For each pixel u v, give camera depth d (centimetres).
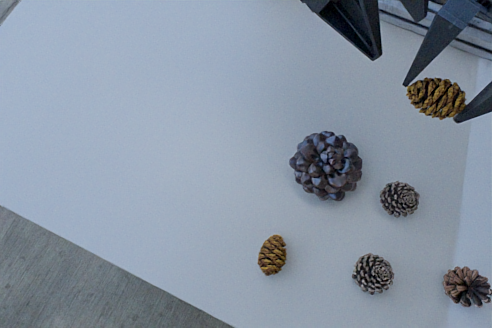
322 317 48.6
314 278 50.1
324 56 61.3
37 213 52.9
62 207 53.2
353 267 50.6
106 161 55.4
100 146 56.2
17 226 131.2
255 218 52.7
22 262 127.3
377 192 53.9
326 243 51.6
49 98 58.7
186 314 122.1
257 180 54.5
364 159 55.5
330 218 52.7
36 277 125.7
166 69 60.4
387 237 51.9
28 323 121.2
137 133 56.8
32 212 53.0
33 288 124.6
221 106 58.3
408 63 60.9
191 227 52.3
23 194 53.8
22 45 61.9
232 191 54.0
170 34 62.6
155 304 123.0
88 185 54.2
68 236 51.9
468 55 61.4
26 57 61.2
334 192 49.4
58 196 53.7
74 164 55.3
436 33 29.8
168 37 62.4
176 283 49.9
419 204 53.4
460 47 61.1
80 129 57.1
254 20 63.5
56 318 121.7
